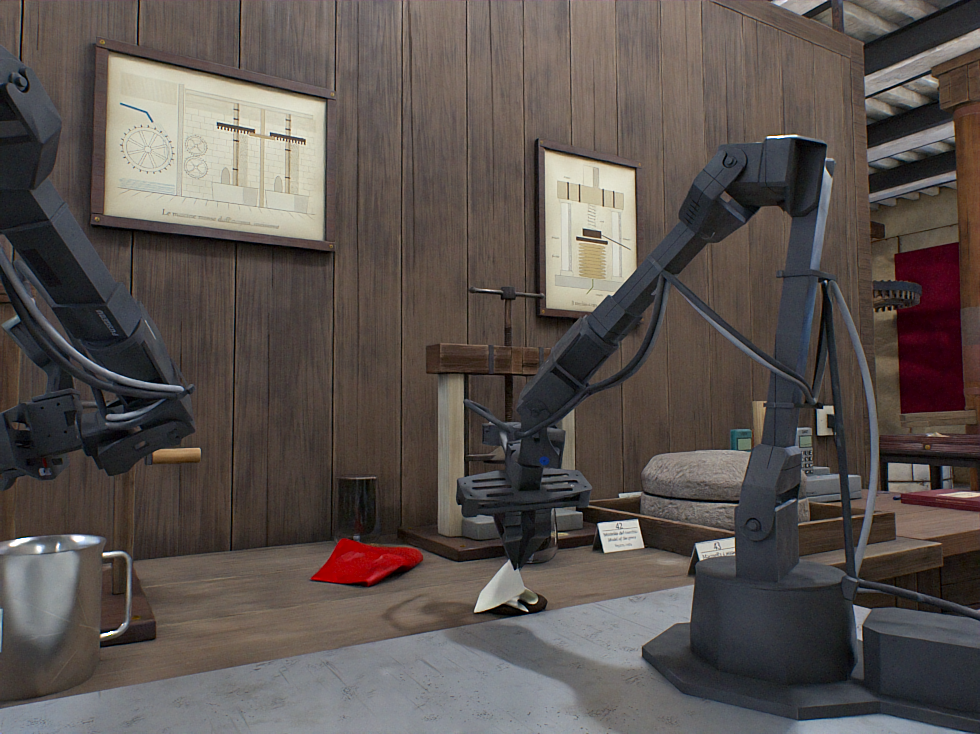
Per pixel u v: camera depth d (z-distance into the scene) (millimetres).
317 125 1317
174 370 622
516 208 1547
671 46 1820
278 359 1266
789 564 610
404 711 524
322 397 1303
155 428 601
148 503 1147
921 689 514
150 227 1156
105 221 1123
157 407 577
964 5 5221
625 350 1684
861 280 2186
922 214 10144
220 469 1206
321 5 1344
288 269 1284
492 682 579
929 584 1329
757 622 561
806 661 551
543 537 801
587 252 1629
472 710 525
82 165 1126
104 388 525
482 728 495
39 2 1108
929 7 5425
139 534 1138
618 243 1678
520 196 1554
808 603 555
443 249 1449
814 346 2053
